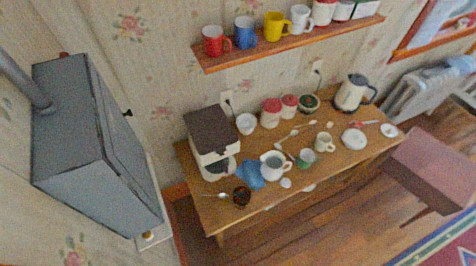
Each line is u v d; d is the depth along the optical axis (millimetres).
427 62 2218
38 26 644
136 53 901
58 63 525
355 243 1830
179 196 1978
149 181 735
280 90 1507
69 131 425
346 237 1853
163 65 993
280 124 1505
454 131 2482
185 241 1801
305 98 1550
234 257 1751
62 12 704
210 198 1224
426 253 1801
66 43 770
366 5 1079
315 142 1383
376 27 1452
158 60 965
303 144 1426
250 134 1455
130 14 790
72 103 462
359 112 1581
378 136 1476
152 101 1113
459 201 1411
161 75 1026
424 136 1670
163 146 1409
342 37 1380
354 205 1997
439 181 1480
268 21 931
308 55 1367
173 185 1828
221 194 1231
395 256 1786
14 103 409
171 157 1533
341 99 1525
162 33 887
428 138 1662
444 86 2079
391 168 1627
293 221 1908
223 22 965
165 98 1134
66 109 453
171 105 1186
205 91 1218
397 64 1969
